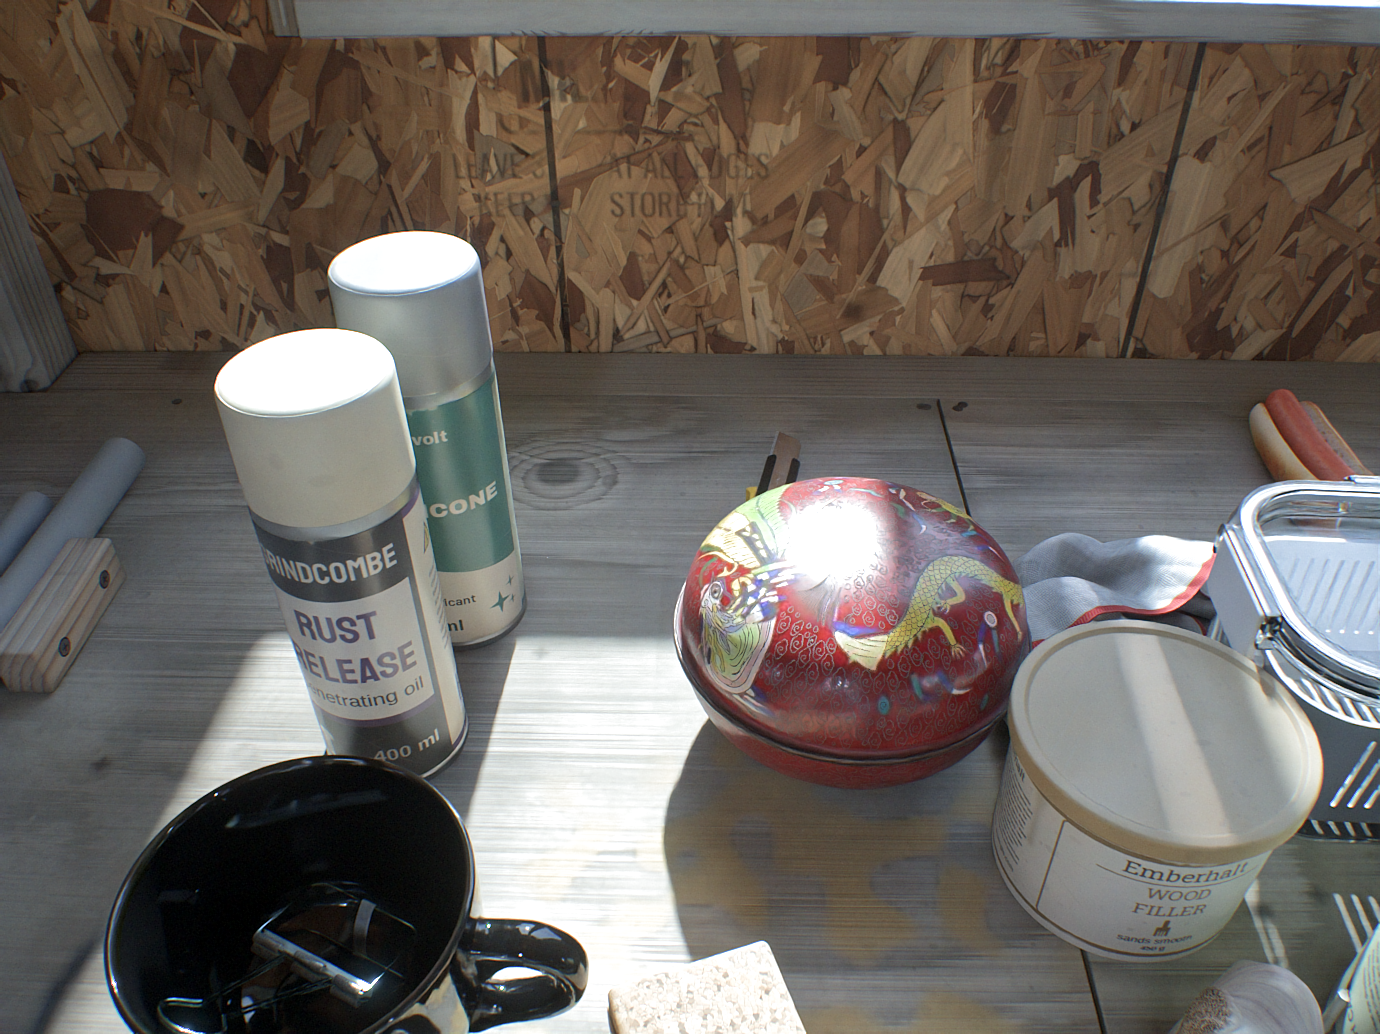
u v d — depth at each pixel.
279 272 0.778
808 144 0.712
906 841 0.474
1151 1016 0.410
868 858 0.467
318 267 0.775
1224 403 0.747
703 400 0.752
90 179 0.737
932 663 0.427
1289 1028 0.354
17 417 0.743
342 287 0.449
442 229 0.755
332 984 0.414
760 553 0.464
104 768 0.506
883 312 0.786
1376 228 0.734
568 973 0.365
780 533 0.472
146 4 0.665
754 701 0.441
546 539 0.636
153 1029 0.330
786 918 0.445
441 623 0.472
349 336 0.414
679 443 0.712
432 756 0.495
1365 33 0.645
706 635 0.457
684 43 0.674
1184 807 0.385
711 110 0.700
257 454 0.384
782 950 0.434
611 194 0.736
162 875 0.377
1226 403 0.747
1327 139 0.698
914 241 0.751
